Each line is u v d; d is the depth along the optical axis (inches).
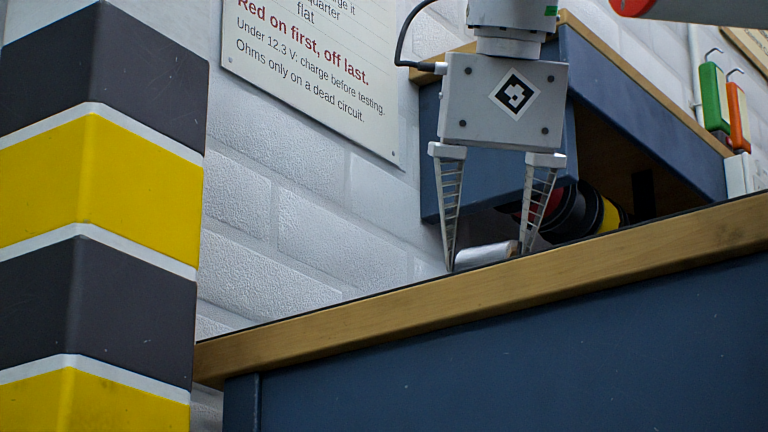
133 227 41.35
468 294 42.13
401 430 42.72
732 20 23.74
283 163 57.11
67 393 37.79
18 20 45.29
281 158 57.08
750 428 35.93
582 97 61.59
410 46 67.91
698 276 38.28
